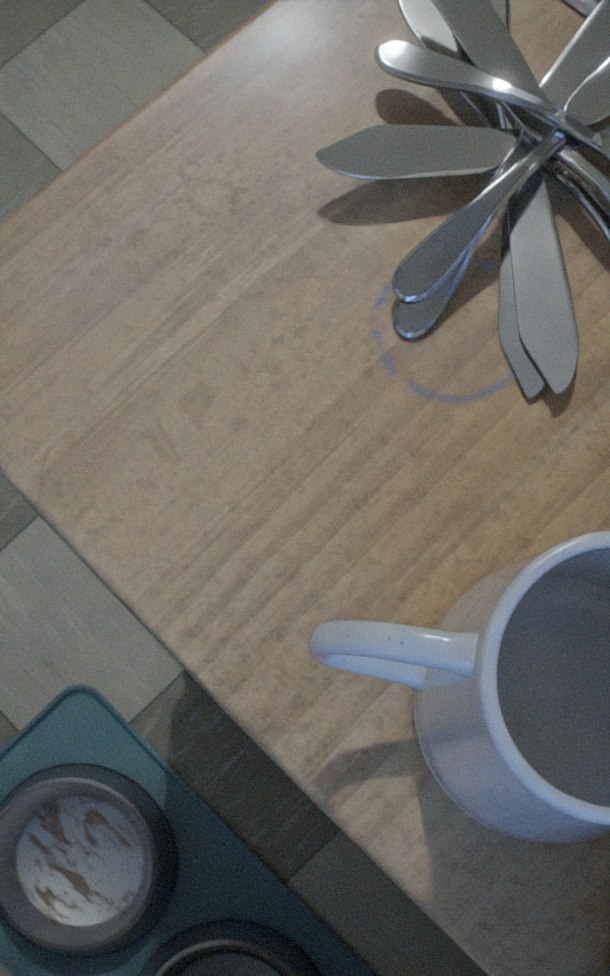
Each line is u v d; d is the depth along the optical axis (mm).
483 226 408
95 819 1253
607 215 418
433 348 418
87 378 416
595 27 425
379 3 450
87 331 419
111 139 436
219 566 401
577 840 343
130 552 402
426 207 430
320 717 391
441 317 421
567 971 372
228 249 426
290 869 1252
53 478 408
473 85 414
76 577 1320
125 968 1224
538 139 416
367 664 357
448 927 376
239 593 400
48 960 1225
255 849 1257
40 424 412
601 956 373
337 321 420
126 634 1307
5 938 1230
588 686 384
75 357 417
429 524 405
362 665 356
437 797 385
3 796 1264
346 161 416
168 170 433
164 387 415
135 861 1244
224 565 402
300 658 395
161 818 1243
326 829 1262
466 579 401
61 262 425
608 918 376
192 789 1271
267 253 426
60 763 1272
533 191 424
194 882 1245
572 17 449
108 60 1463
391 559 402
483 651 296
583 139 413
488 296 423
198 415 413
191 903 1240
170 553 402
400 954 1232
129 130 437
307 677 394
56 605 1313
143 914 1185
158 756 1269
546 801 288
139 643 1305
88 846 1247
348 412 413
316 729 390
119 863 1243
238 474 408
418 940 1236
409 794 385
